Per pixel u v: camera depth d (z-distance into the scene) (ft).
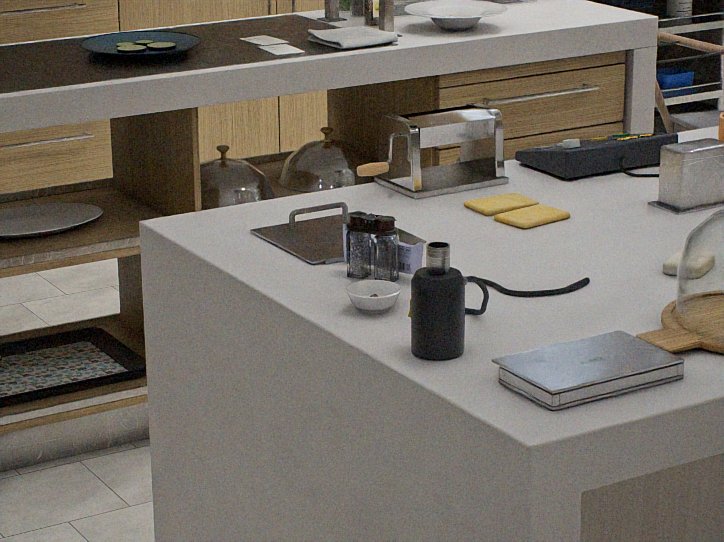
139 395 14.356
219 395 9.401
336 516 8.472
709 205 10.101
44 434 14.211
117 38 14.850
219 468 9.558
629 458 7.243
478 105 10.680
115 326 15.927
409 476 7.807
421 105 15.242
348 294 8.436
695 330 8.071
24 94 13.095
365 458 8.127
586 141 11.160
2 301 18.055
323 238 9.533
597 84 15.877
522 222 9.732
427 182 10.515
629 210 10.066
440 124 10.350
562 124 15.792
